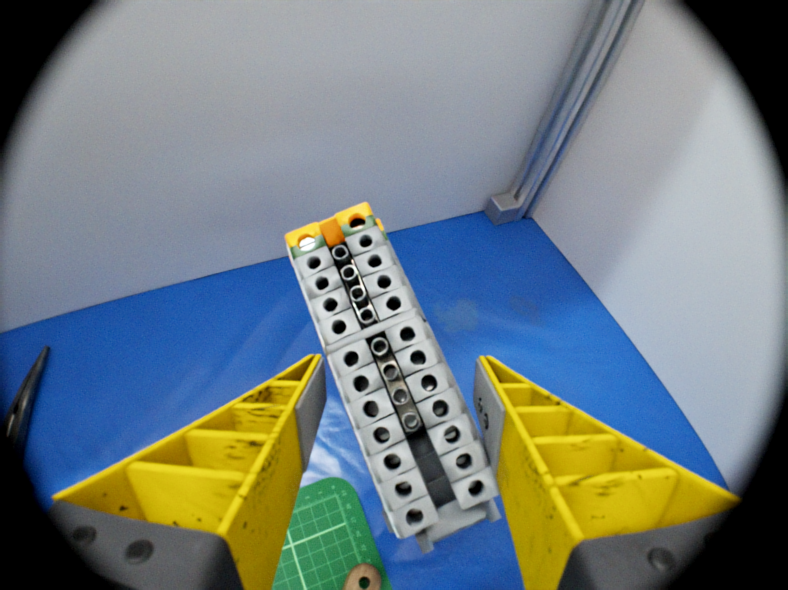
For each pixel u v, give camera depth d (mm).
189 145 246
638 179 314
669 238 301
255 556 63
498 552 246
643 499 64
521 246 429
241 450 79
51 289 284
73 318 311
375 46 243
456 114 319
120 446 256
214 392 291
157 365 298
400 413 115
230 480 65
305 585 220
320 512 248
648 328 343
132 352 301
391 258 119
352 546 238
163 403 280
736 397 269
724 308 268
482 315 366
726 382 276
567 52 306
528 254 423
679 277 301
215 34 197
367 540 241
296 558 229
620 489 63
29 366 278
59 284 285
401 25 237
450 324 355
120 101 202
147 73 197
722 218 253
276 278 364
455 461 99
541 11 263
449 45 262
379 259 123
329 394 302
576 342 359
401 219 408
